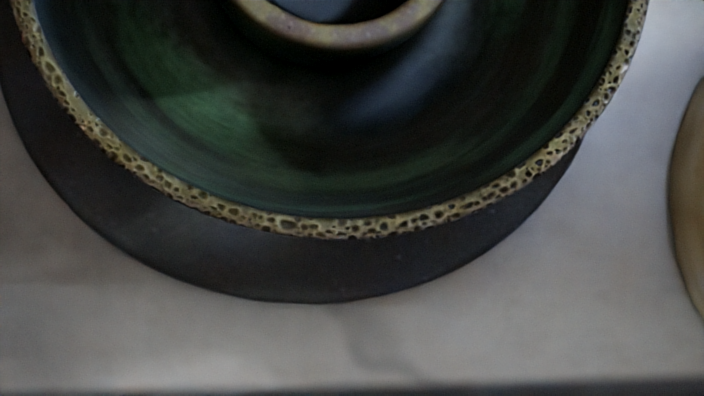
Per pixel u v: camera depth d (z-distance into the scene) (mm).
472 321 276
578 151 281
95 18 242
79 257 271
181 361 271
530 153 228
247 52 250
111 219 268
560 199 280
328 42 223
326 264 270
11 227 271
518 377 275
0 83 270
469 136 245
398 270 271
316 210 227
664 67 284
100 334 270
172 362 270
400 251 271
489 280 277
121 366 270
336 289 270
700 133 277
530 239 278
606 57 231
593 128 282
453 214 225
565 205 280
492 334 276
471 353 275
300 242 270
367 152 248
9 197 271
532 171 226
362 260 270
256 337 272
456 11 256
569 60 240
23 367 268
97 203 268
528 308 277
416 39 254
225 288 268
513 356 276
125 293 271
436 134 248
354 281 270
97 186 268
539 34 248
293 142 250
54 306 270
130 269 272
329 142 250
